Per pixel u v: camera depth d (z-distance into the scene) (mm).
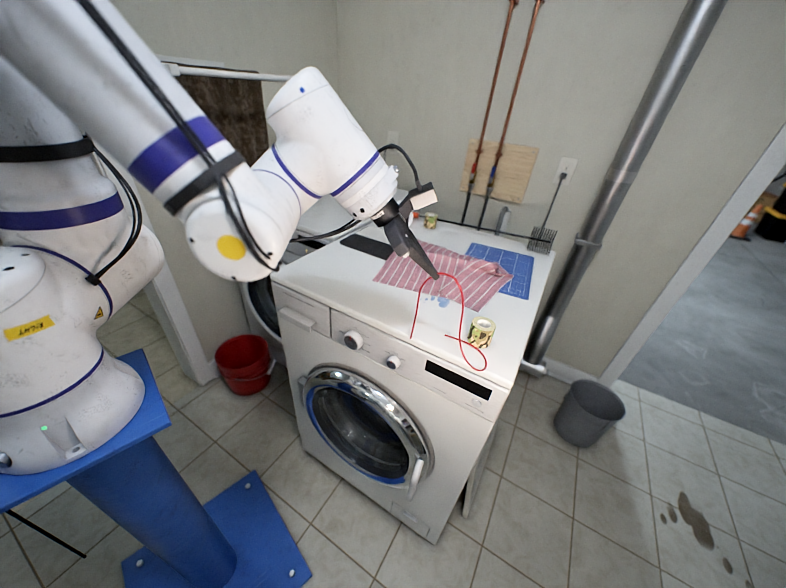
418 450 802
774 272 3443
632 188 1299
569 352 1801
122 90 253
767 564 1178
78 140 438
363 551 1127
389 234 477
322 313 796
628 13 1079
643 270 1416
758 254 3867
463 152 1586
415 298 793
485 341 640
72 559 1054
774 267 3560
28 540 1087
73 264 445
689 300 2799
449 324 713
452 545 1160
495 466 1419
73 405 439
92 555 1066
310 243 1151
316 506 1236
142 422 510
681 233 1284
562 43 1202
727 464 1506
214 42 1166
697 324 2489
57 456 435
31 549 1068
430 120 1597
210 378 1702
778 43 950
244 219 304
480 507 1274
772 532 1271
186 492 746
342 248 1005
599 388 1535
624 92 1176
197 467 1327
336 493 1280
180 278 1376
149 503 633
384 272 891
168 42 1050
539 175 1455
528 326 727
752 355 2211
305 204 465
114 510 594
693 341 2300
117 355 1810
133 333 1968
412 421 799
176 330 1440
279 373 1781
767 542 1240
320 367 963
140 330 1995
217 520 1164
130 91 256
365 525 1194
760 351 2256
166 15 1021
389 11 1461
